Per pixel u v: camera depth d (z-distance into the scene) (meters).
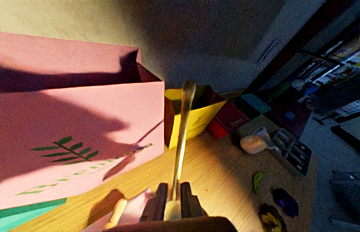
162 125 0.121
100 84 0.109
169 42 0.173
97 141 0.082
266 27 0.272
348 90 4.449
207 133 0.344
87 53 0.085
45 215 0.149
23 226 0.138
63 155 0.075
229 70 0.350
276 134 0.403
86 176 0.126
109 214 0.165
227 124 0.299
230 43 0.250
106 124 0.073
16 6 0.086
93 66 0.094
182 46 0.191
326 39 0.616
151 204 0.063
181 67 0.230
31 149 0.058
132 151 0.137
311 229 0.978
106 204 0.172
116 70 0.106
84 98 0.051
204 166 0.263
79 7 0.102
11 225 0.122
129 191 0.191
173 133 0.177
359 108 2.287
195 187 0.225
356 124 2.359
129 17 0.125
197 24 0.174
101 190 0.182
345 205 1.265
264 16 0.238
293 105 0.780
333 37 0.667
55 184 0.102
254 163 0.312
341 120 3.244
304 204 0.266
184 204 0.065
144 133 0.115
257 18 0.232
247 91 0.624
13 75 0.073
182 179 0.229
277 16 0.261
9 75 0.072
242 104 0.430
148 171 0.222
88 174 0.125
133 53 0.102
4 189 0.071
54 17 0.099
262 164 0.318
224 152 0.310
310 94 1.206
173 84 0.260
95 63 0.093
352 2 0.387
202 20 0.173
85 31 0.116
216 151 0.305
